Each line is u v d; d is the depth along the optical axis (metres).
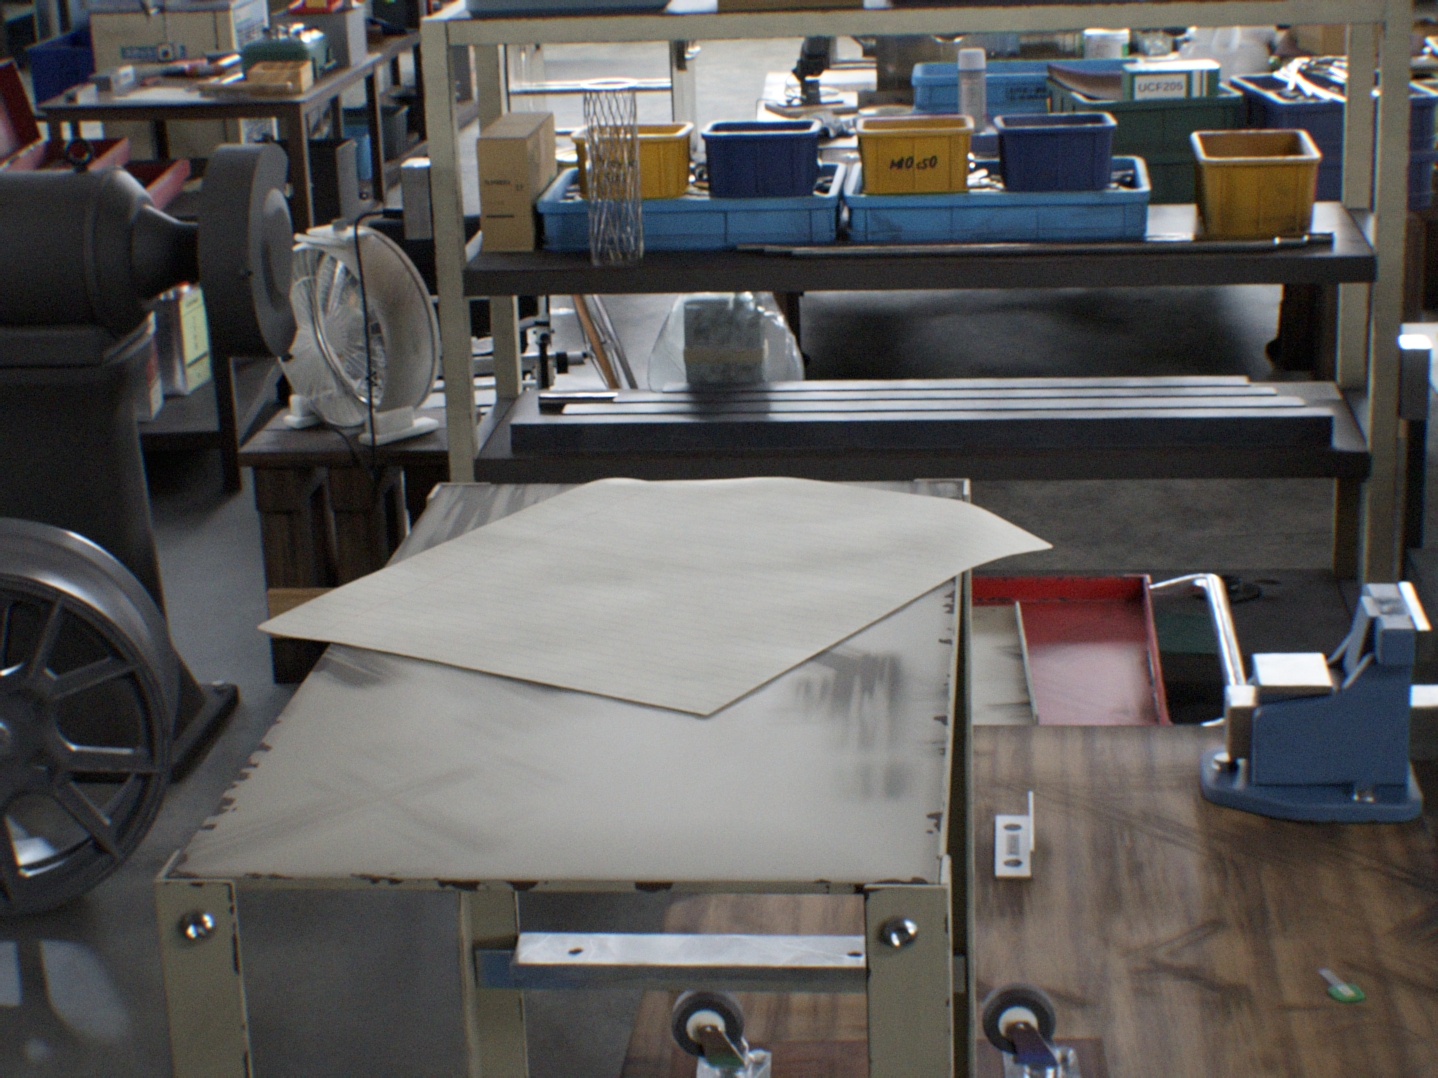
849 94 8.485
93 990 4.133
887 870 0.858
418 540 1.215
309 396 5.377
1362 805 2.412
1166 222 5.049
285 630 1.105
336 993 4.094
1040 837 2.415
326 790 0.939
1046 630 3.193
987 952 2.200
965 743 1.289
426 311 5.200
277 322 4.821
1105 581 3.280
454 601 1.129
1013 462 4.859
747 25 4.683
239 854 0.889
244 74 7.779
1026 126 5.008
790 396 5.103
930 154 4.912
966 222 4.895
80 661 4.948
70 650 4.945
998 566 5.951
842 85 8.660
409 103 11.679
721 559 1.170
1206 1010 2.091
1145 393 5.028
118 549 4.916
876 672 1.031
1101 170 4.899
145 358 4.937
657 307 8.590
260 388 7.758
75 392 4.790
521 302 6.647
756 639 1.070
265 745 0.981
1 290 4.749
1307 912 2.249
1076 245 4.781
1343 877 2.312
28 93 14.037
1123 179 5.126
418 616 1.112
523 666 1.050
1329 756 2.443
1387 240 4.679
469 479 4.967
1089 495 6.442
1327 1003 2.095
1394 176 4.647
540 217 5.081
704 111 12.569
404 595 1.139
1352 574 5.341
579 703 1.011
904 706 0.995
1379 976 2.135
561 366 6.771
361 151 10.551
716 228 4.943
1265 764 2.451
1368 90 5.071
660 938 1.352
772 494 1.262
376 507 5.287
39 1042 3.978
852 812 0.904
